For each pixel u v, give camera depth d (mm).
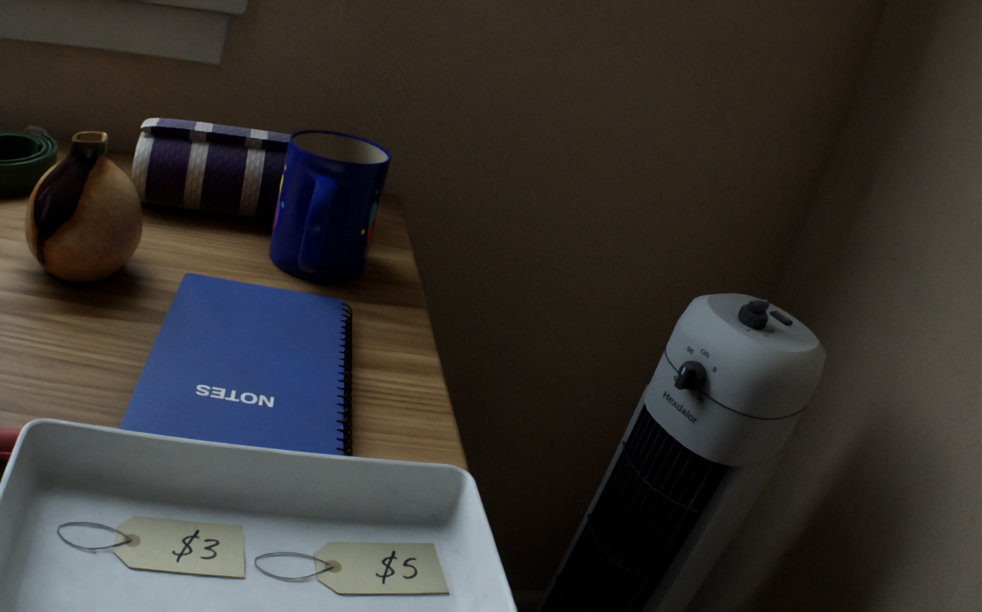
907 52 779
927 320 723
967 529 614
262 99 745
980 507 604
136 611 259
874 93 837
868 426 787
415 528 356
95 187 432
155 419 355
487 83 786
